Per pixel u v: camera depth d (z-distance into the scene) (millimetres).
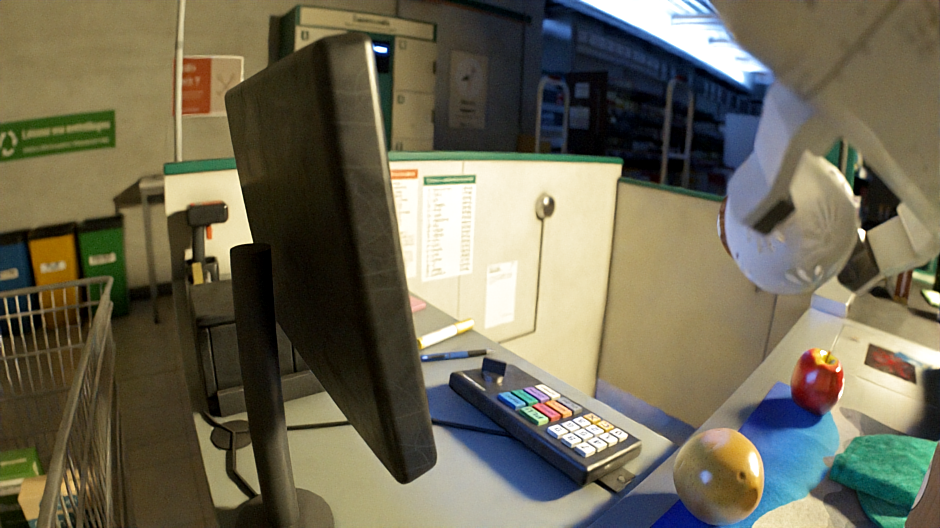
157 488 1415
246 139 356
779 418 504
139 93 2793
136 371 2149
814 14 74
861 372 613
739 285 1632
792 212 129
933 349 685
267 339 335
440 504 445
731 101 8841
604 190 2011
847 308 877
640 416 2167
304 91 205
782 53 82
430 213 1457
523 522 426
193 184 992
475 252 1608
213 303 557
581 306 2070
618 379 2166
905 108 82
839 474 360
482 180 1563
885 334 769
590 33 5524
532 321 1873
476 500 454
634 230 2015
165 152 3028
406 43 3608
